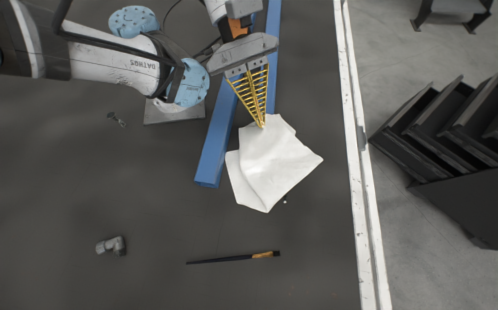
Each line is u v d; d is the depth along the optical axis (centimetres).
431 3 201.4
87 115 48.6
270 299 31.5
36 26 15.5
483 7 203.1
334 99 50.0
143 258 34.3
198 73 29.4
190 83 29.7
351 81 60.5
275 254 34.0
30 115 48.8
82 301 31.6
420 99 145.1
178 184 40.3
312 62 56.3
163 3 71.2
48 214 37.9
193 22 65.7
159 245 35.2
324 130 45.8
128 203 38.7
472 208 106.1
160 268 33.6
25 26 15.3
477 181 95.5
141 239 35.7
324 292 31.8
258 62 27.3
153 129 46.5
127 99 50.8
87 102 50.5
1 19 14.3
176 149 44.0
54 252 34.9
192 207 38.2
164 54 25.8
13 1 15.2
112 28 29.6
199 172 36.2
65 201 39.0
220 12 22.3
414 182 133.1
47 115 48.7
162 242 35.4
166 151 43.8
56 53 17.3
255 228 36.3
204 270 33.4
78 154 43.7
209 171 36.3
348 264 33.5
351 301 31.2
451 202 113.8
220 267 33.6
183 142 44.8
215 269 33.4
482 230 109.4
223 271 33.3
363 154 48.7
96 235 36.1
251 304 31.2
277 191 37.2
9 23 14.7
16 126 47.3
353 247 34.7
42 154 43.8
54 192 39.8
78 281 32.9
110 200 39.0
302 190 39.4
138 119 47.8
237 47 25.2
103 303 31.5
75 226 36.8
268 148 40.1
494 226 102.7
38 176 41.4
